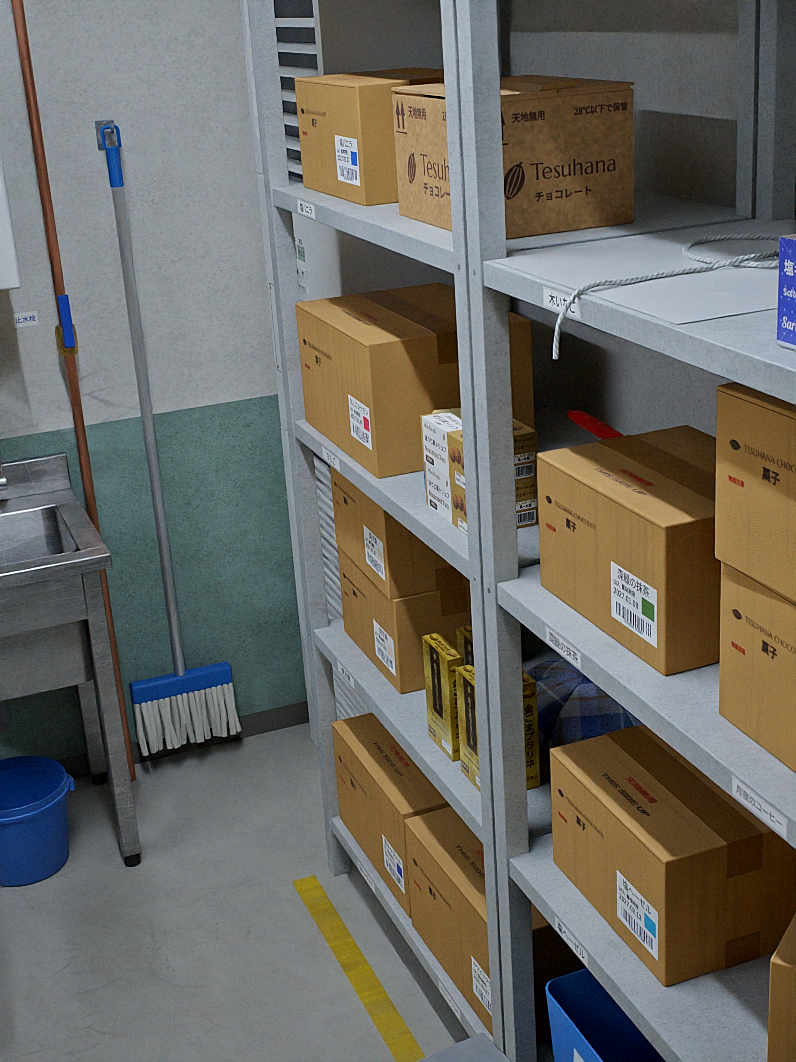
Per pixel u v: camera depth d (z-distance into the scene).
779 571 1.359
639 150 2.254
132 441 3.246
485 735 2.024
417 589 2.475
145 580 3.359
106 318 3.141
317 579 2.773
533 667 2.400
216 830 3.193
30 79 2.861
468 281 1.796
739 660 1.466
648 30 2.167
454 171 1.764
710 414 2.204
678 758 1.915
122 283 3.131
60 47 2.939
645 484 1.676
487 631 1.944
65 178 3.020
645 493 1.647
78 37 2.946
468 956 2.343
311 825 3.187
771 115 1.837
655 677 1.614
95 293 3.116
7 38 2.897
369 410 2.290
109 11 2.953
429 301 2.508
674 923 1.733
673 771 1.884
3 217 2.701
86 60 2.965
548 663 2.397
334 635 2.774
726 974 1.777
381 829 2.676
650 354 2.338
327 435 2.534
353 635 2.732
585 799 1.879
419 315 2.407
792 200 1.880
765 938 1.796
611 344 2.452
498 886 2.089
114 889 3.006
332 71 2.568
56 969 2.770
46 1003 2.678
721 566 1.466
